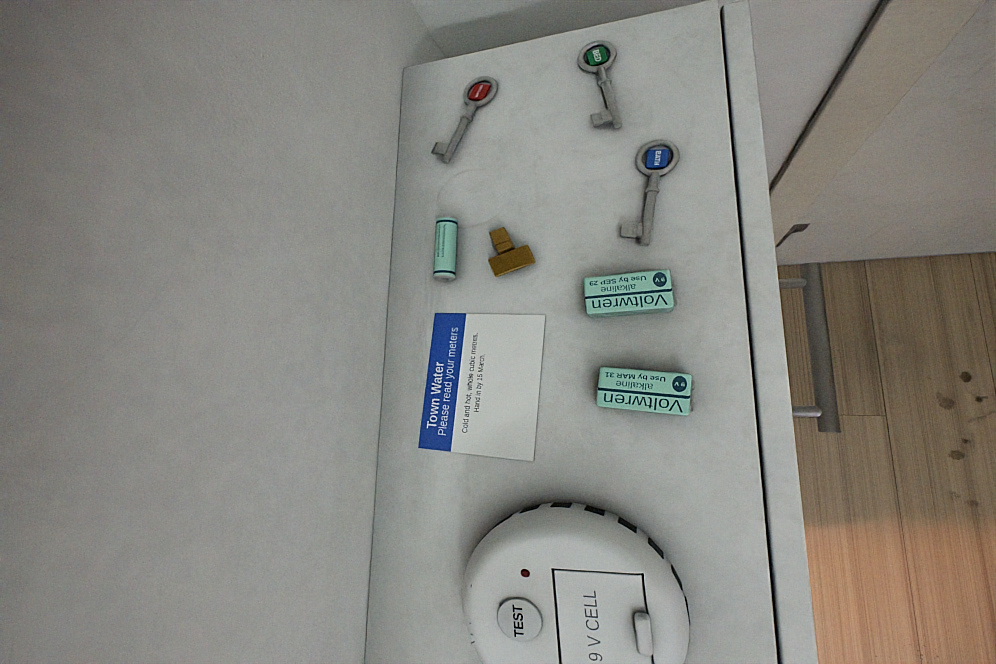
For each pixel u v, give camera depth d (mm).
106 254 154
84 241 148
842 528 983
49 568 136
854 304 1056
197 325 184
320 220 258
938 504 944
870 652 931
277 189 228
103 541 150
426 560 279
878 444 993
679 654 208
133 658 157
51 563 136
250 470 206
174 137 178
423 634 271
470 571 240
